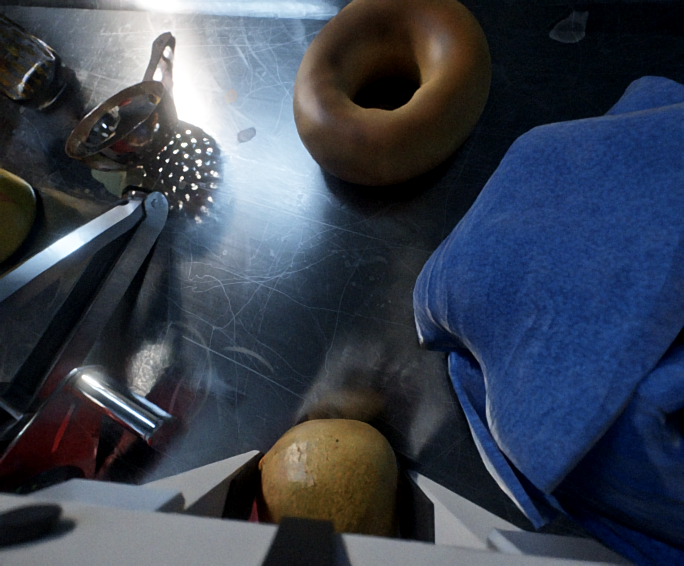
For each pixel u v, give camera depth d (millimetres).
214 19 191
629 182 65
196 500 53
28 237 190
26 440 105
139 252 153
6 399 131
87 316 139
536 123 122
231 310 139
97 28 224
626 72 118
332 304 127
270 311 134
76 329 136
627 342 55
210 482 64
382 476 80
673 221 57
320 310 128
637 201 63
